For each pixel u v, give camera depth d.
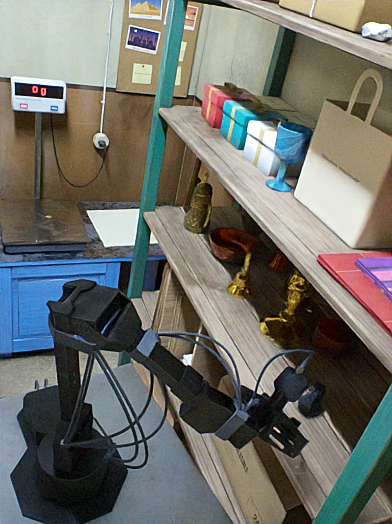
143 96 2.327
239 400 0.759
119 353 2.238
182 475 1.017
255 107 1.403
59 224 2.152
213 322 1.342
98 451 0.935
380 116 1.096
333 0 0.926
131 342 0.729
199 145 1.364
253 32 1.886
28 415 1.019
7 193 2.362
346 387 1.226
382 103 1.303
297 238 1.008
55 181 2.412
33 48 2.049
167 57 1.524
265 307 1.447
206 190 1.671
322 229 1.058
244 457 1.307
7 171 2.302
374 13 0.879
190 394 0.751
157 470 1.016
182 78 2.328
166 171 2.597
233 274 1.565
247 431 0.773
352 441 1.085
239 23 1.982
